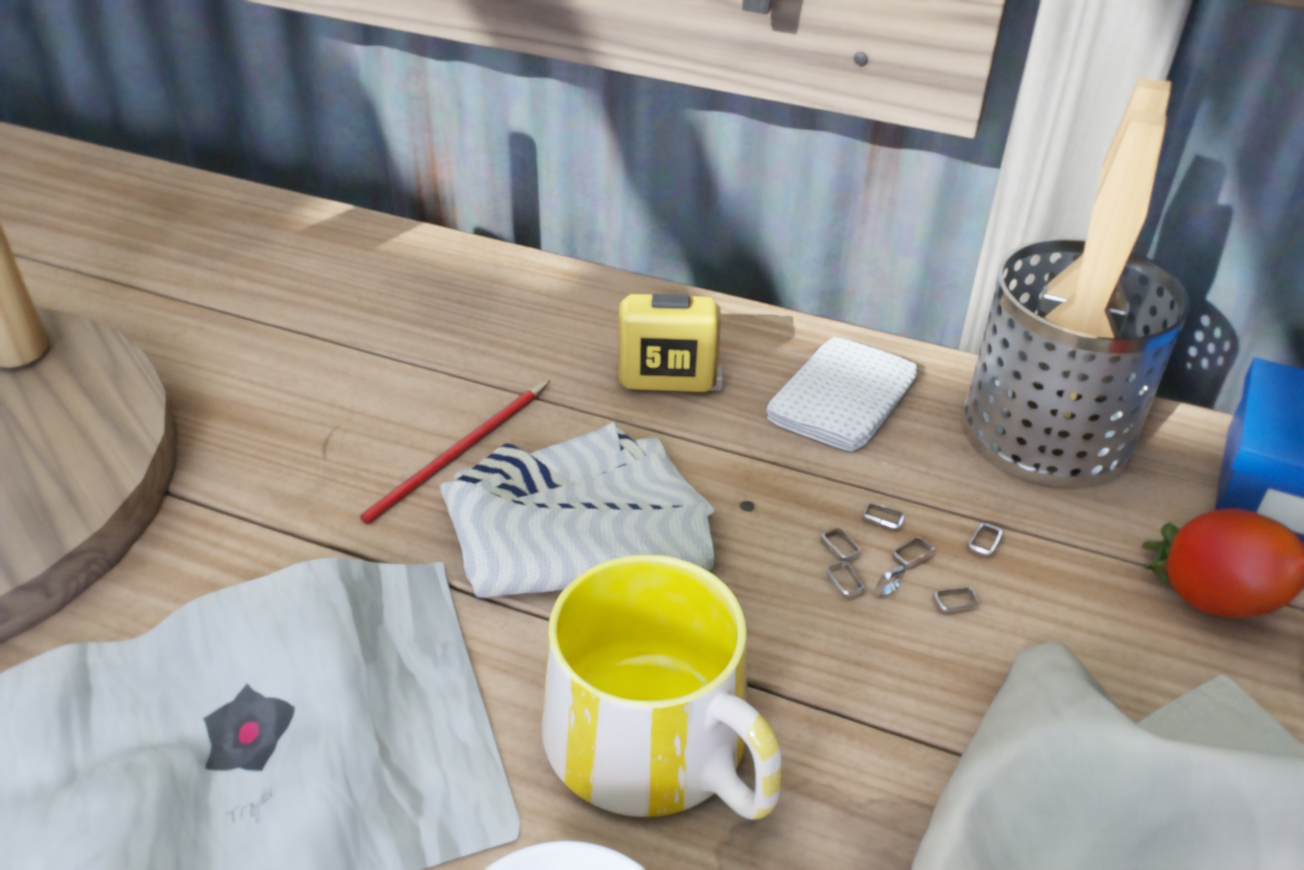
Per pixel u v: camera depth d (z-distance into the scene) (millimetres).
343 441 728
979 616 632
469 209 1050
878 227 919
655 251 1002
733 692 511
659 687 584
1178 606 641
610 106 942
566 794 545
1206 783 503
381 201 1102
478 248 903
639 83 904
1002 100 825
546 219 1025
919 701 589
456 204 1067
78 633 610
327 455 718
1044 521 690
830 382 767
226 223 922
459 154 1023
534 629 619
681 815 538
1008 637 622
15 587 593
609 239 1023
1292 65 737
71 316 771
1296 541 591
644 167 950
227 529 670
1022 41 795
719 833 532
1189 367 880
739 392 775
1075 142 724
